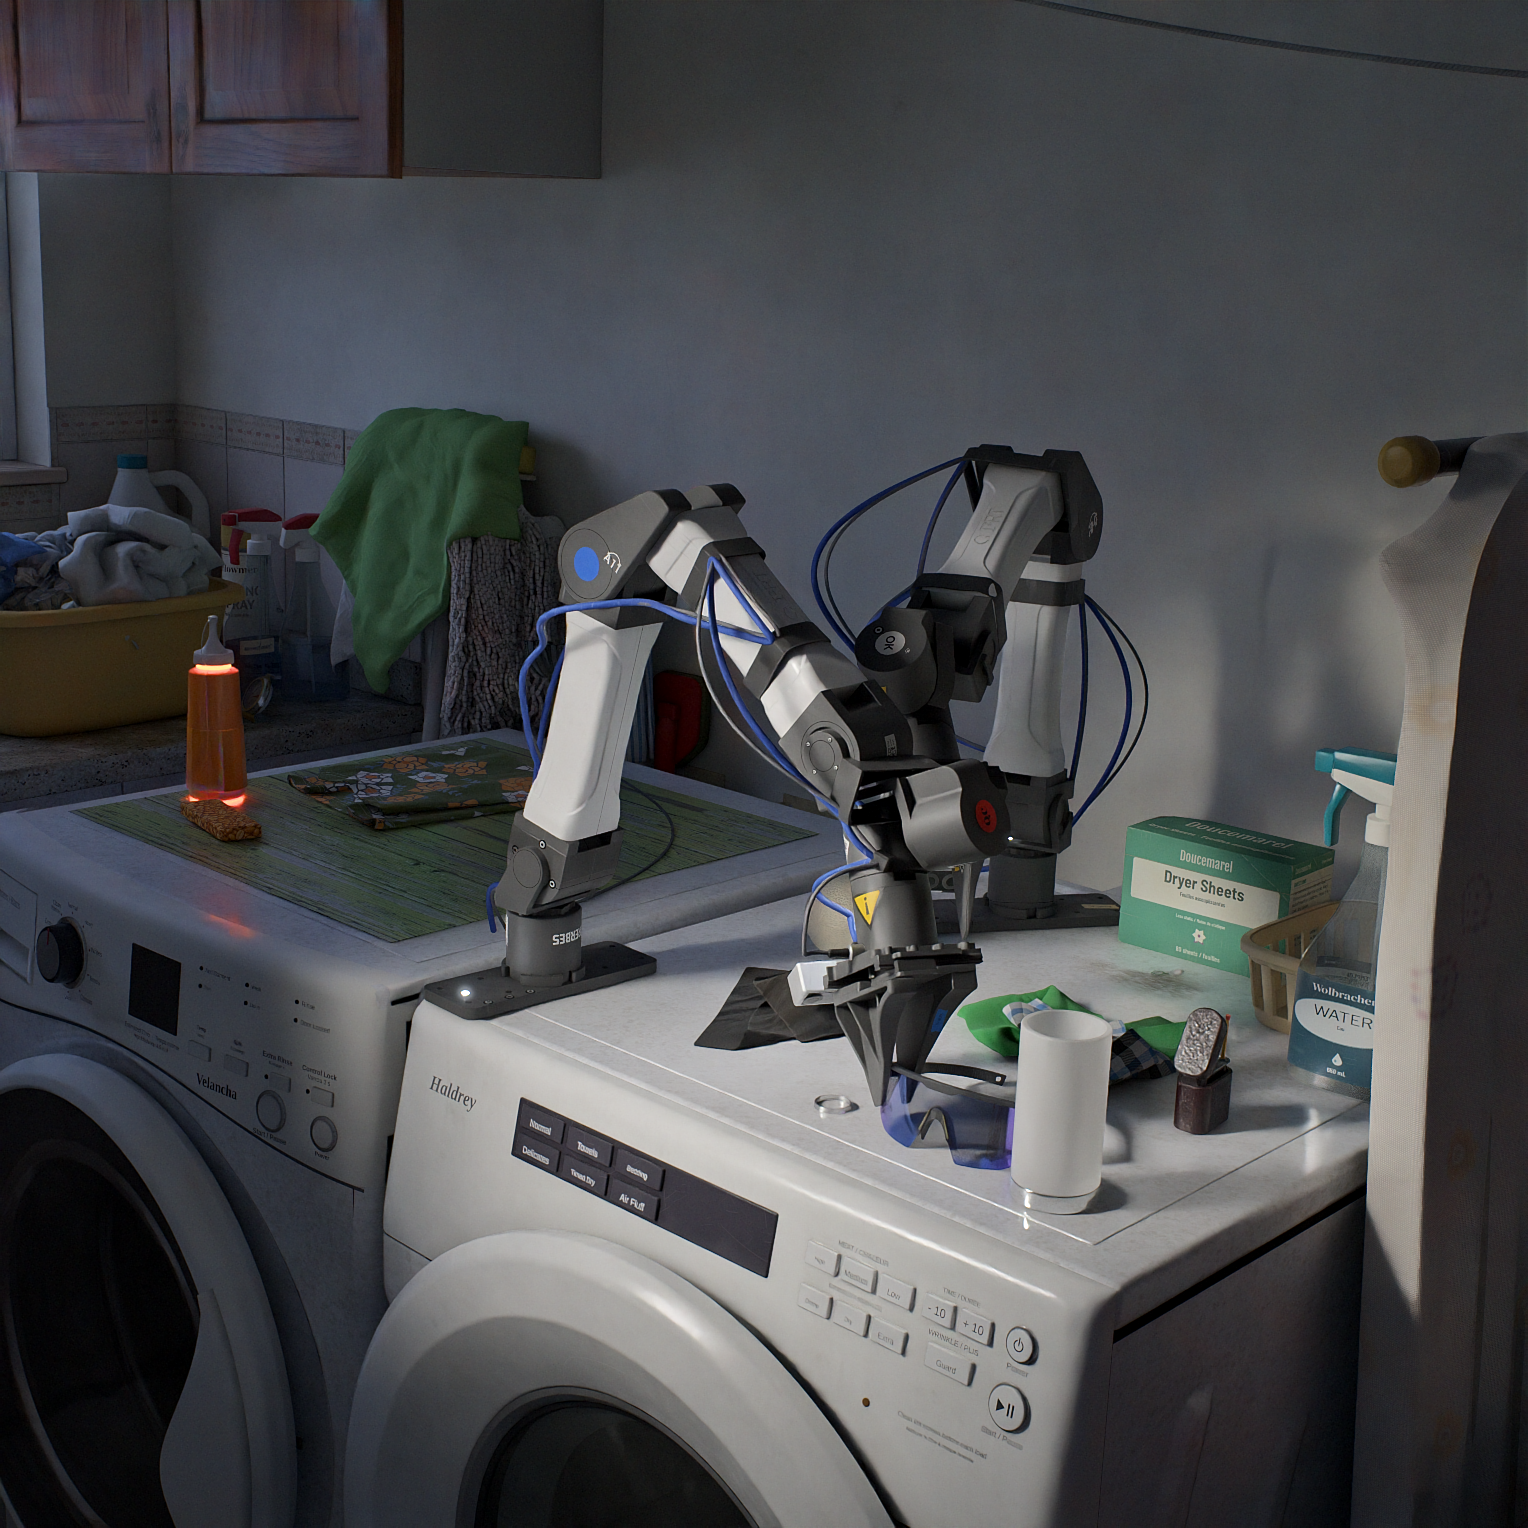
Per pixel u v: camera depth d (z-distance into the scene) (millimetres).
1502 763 1456
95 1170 1982
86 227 3208
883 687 1634
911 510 2374
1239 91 2024
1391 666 2002
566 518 2774
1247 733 2119
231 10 2576
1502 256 1872
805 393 2457
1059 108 2165
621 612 1632
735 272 2505
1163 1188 1455
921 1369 1377
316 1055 1800
